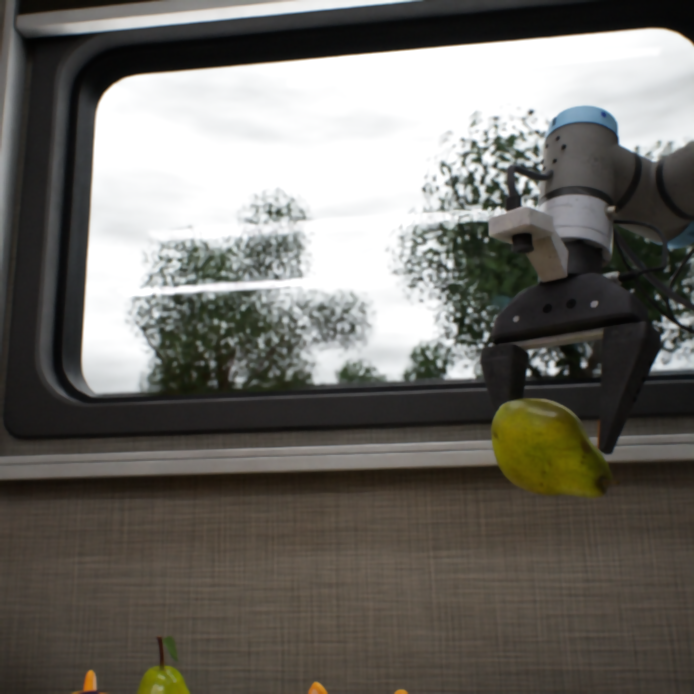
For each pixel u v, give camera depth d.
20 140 0.969
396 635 0.776
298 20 0.970
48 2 0.969
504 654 0.759
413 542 0.795
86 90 1.026
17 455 0.870
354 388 0.871
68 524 0.844
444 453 0.770
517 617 0.766
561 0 0.944
